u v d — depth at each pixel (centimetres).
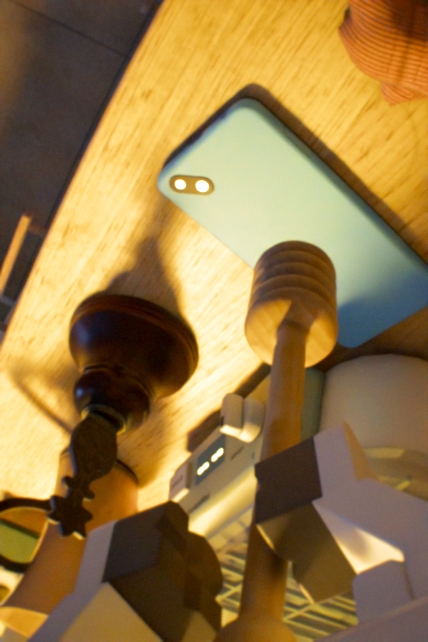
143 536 9.8
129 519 10.4
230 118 31.5
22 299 43.8
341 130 31.9
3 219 153.4
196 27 29.6
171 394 45.4
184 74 31.3
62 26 118.5
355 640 5.2
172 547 9.7
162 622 9.5
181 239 38.1
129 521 10.4
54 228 39.2
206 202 35.0
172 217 37.2
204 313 41.6
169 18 29.5
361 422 36.4
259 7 28.4
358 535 7.8
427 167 32.3
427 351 40.3
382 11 25.2
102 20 116.6
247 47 29.9
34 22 118.6
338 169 33.4
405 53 25.5
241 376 44.8
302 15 28.3
